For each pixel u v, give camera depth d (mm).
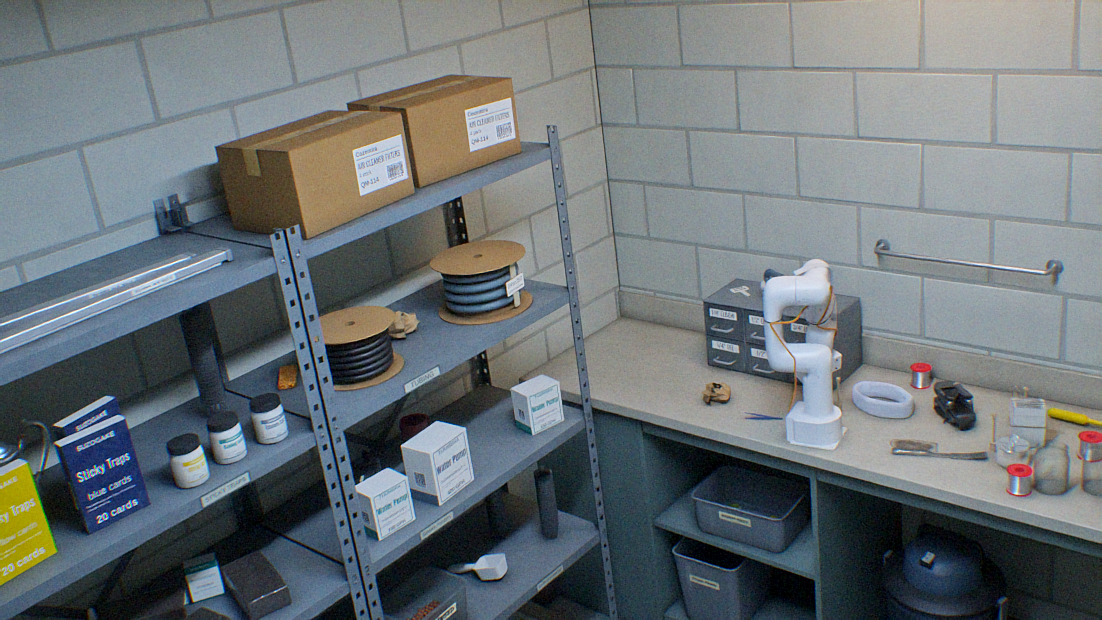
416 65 3168
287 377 2753
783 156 3435
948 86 3019
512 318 2975
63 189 2431
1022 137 2937
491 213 3497
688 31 3498
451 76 3011
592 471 3320
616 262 4050
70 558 2104
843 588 3331
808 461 3027
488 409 3381
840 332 3325
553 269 3774
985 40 2912
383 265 3179
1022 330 3127
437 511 2863
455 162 2786
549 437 3164
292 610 2537
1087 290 2969
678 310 3910
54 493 2360
